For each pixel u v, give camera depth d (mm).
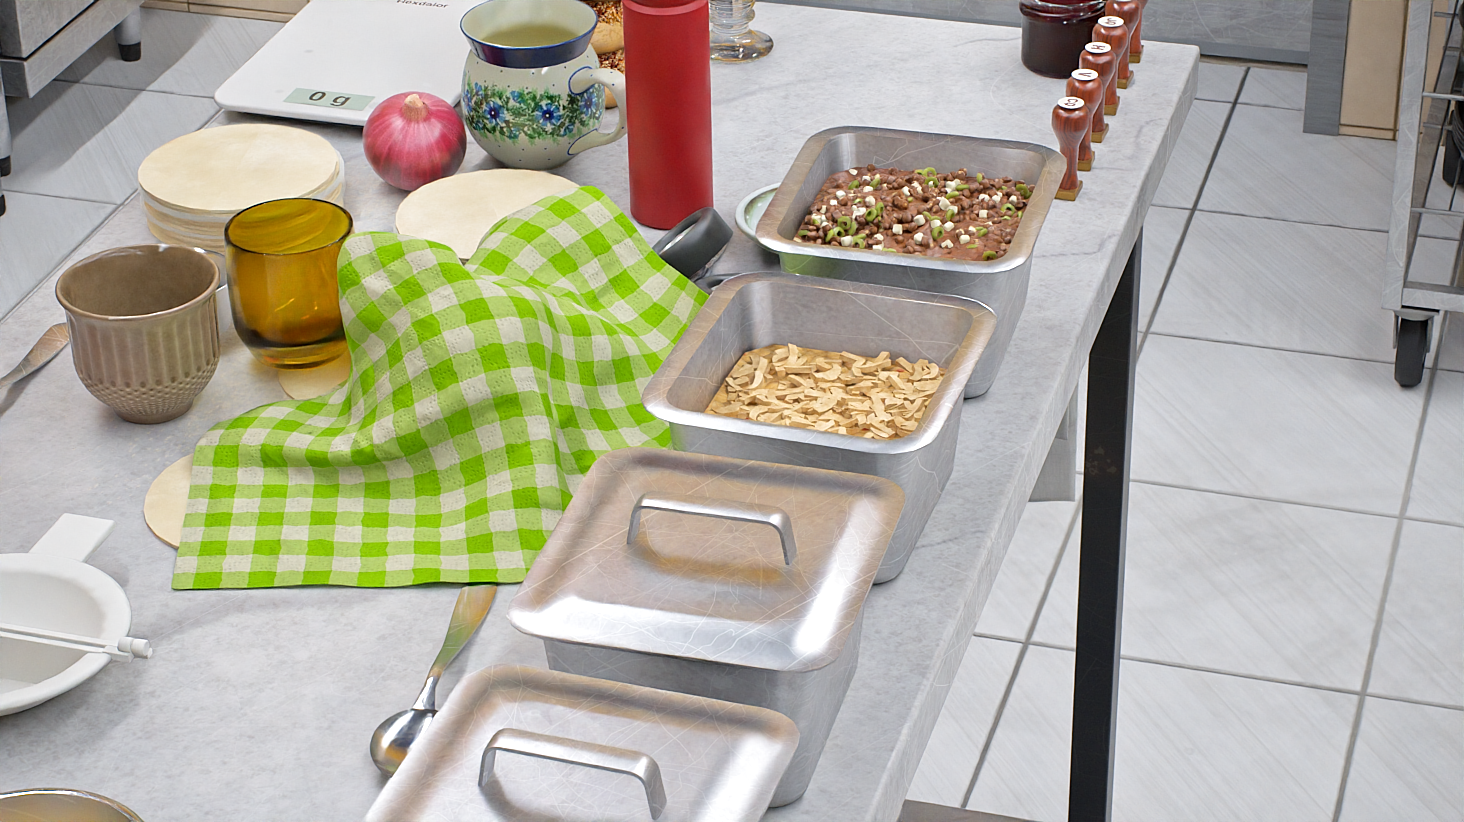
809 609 1457
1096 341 2347
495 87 2062
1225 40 4421
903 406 1683
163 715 1572
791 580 1478
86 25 4192
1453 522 3376
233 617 1648
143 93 4420
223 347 1904
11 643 1584
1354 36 4147
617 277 1884
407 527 1717
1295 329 3756
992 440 1790
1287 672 3139
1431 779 2981
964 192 1878
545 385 1748
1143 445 3528
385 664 1608
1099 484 2408
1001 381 1849
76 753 1546
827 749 1537
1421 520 3384
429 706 1554
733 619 1451
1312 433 3544
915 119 2169
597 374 1805
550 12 2117
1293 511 3401
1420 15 3348
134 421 1824
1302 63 4405
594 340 1806
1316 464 3485
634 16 1959
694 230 1917
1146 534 3366
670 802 1331
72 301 1808
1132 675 3140
